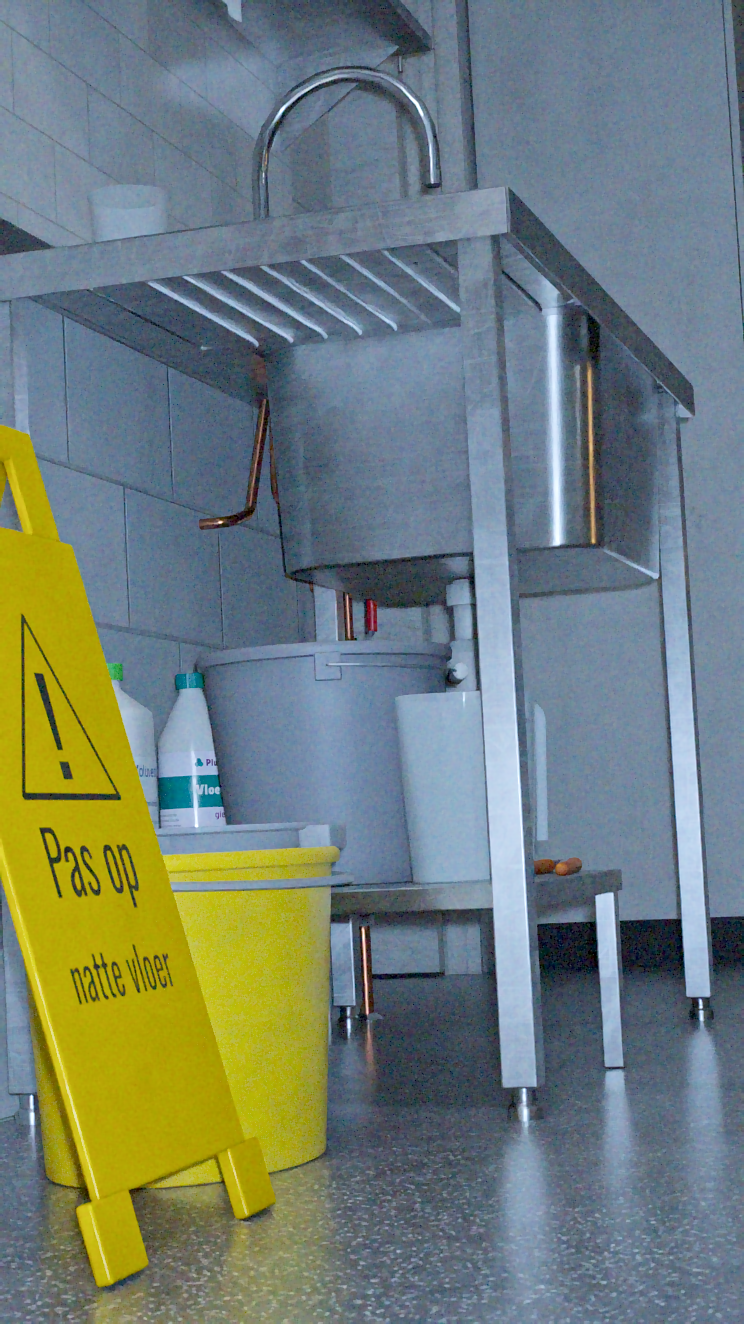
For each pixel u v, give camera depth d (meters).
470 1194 1.684
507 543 2.136
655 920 4.315
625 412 2.870
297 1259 1.456
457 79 4.460
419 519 2.734
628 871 4.335
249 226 2.231
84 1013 1.479
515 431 2.699
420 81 4.484
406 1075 2.549
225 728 2.381
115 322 2.617
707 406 4.344
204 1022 1.660
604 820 4.356
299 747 2.324
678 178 4.390
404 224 2.180
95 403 2.646
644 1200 1.619
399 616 4.380
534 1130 2.027
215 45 3.111
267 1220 1.613
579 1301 1.284
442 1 4.480
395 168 4.441
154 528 2.791
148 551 2.767
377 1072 2.597
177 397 2.896
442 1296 1.317
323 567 2.774
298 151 3.446
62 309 2.549
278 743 2.331
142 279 2.263
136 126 2.815
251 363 2.876
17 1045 2.261
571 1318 1.240
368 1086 2.454
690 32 4.401
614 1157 1.837
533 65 4.496
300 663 2.320
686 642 3.117
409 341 2.743
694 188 4.379
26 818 1.496
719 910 4.276
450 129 4.458
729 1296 1.277
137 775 1.699
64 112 2.608
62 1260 1.493
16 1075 2.259
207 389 3.001
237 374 2.939
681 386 3.070
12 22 2.491
